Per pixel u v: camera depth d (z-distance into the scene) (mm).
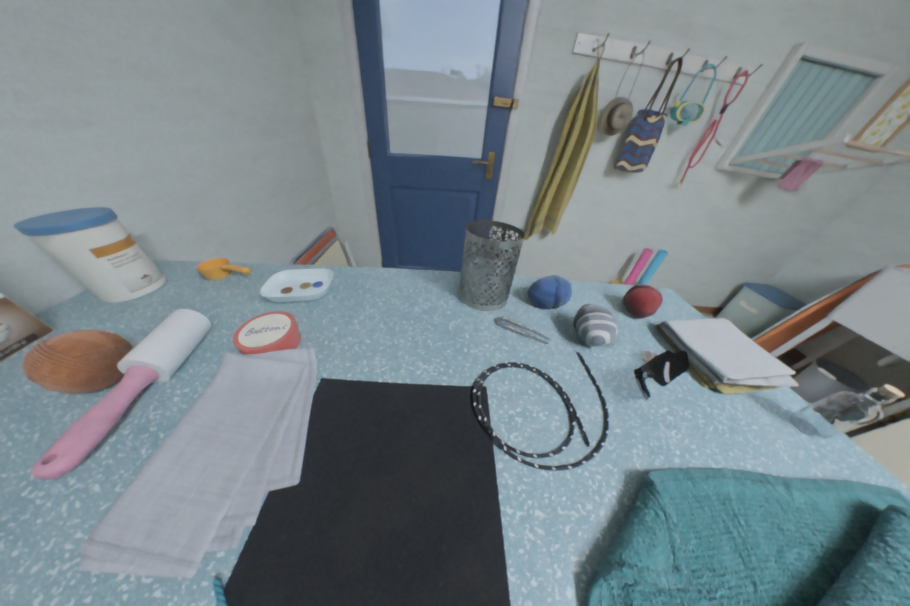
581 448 260
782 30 918
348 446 244
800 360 1636
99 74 411
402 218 1592
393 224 1619
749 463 250
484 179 1421
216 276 462
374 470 229
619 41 970
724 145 1232
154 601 148
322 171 1318
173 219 578
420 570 174
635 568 166
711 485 225
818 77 1007
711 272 1815
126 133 464
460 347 370
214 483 201
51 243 311
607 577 163
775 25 910
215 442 227
